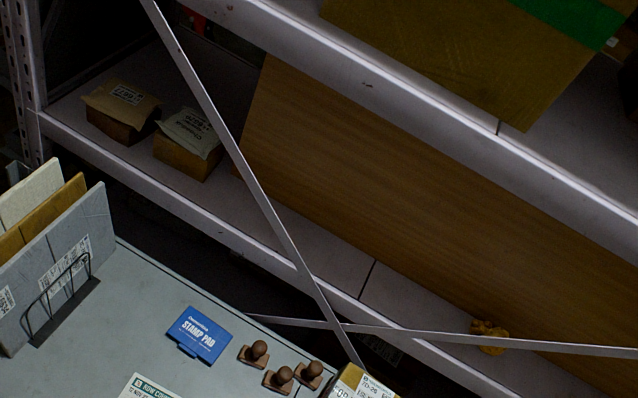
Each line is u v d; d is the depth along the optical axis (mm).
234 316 1060
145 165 959
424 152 791
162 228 1405
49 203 843
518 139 608
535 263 839
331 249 980
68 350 904
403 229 917
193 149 907
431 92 608
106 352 925
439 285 973
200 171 952
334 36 616
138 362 933
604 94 793
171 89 1120
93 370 897
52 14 911
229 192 986
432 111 599
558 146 631
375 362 1158
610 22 499
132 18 1186
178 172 975
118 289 1011
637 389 929
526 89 581
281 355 1038
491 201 796
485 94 607
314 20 626
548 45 539
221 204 961
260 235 945
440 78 618
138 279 1040
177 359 961
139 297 1015
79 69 1103
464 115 601
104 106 923
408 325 925
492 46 565
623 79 835
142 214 1401
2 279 750
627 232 591
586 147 656
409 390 1139
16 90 948
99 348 925
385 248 969
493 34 556
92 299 979
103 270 1026
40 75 905
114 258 1051
